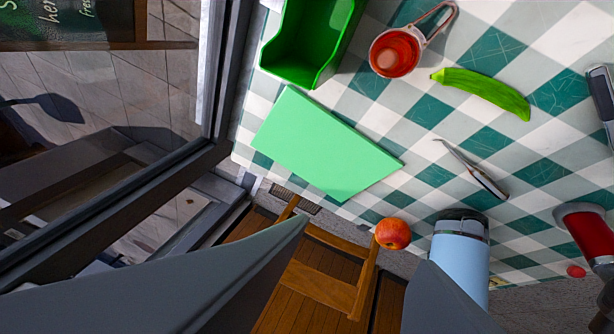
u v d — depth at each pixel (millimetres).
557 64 232
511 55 239
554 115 262
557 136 276
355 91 320
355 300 733
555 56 229
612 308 247
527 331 2038
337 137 371
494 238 421
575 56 224
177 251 1447
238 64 603
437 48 256
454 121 303
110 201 550
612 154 265
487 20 227
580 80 235
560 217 333
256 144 446
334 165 415
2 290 407
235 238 1774
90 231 512
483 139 307
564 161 292
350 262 2005
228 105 697
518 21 220
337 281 770
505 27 226
